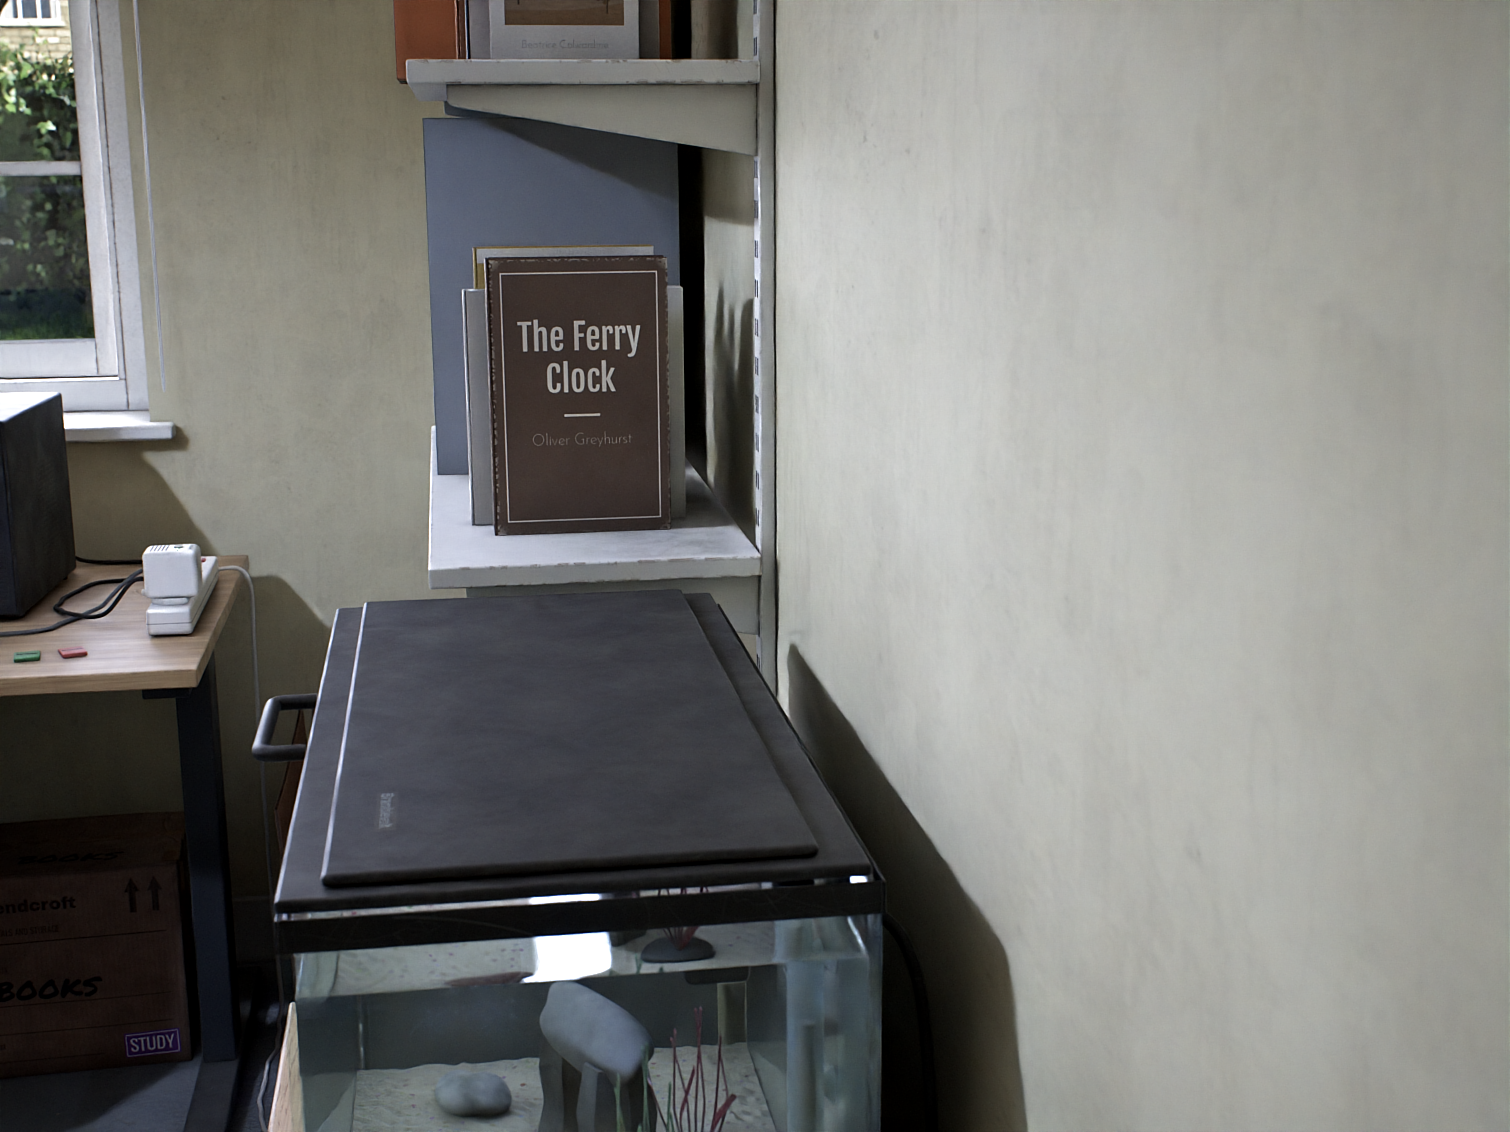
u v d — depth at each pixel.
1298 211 0.609
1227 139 0.662
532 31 1.670
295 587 3.231
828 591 1.405
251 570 3.213
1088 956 0.847
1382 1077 0.577
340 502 3.212
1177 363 0.715
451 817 1.024
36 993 2.920
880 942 0.993
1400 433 0.550
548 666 1.313
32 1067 2.945
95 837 3.027
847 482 1.321
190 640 2.598
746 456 1.768
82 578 2.966
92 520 3.154
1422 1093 0.552
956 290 1.020
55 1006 2.930
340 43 3.051
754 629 1.643
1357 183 0.569
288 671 3.261
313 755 1.149
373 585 3.252
